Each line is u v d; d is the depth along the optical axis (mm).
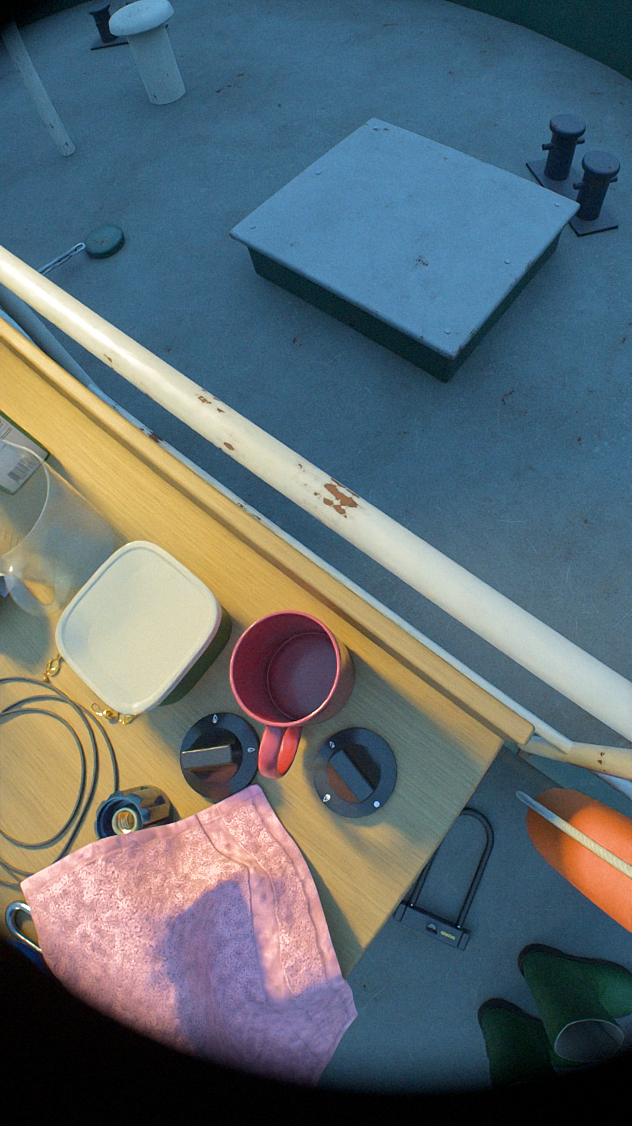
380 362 1626
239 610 485
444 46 2426
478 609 349
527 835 1105
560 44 2442
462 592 353
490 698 368
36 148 2185
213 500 433
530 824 544
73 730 439
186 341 1673
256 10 2674
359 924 381
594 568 1352
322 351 1646
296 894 369
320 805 418
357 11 2620
